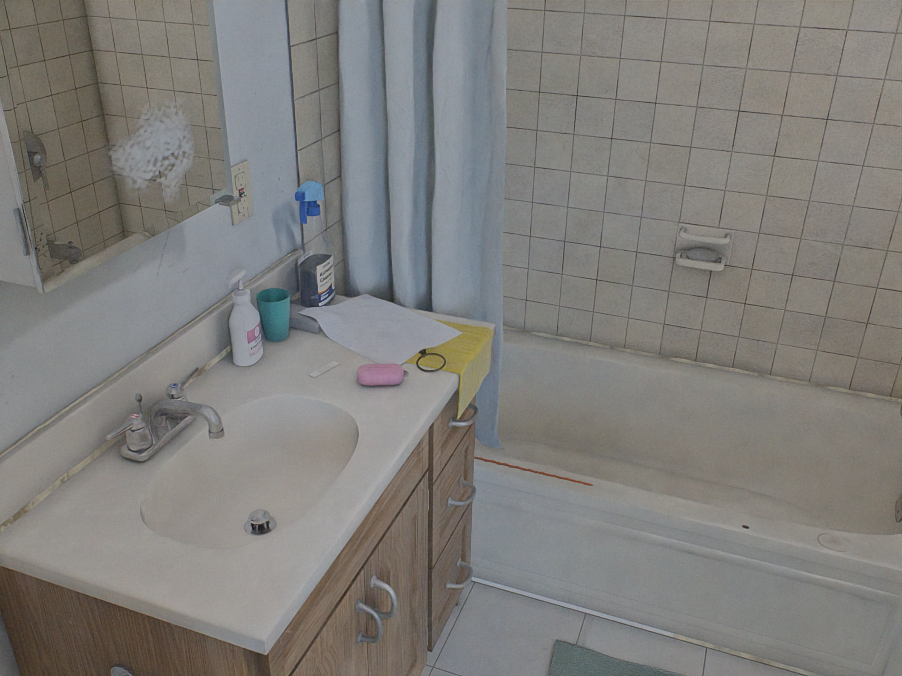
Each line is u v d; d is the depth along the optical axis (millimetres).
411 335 1775
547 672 2041
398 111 1751
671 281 2532
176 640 1153
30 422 1278
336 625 1352
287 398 1576
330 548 1213
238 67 1609
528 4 2331
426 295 2036
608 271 2589
